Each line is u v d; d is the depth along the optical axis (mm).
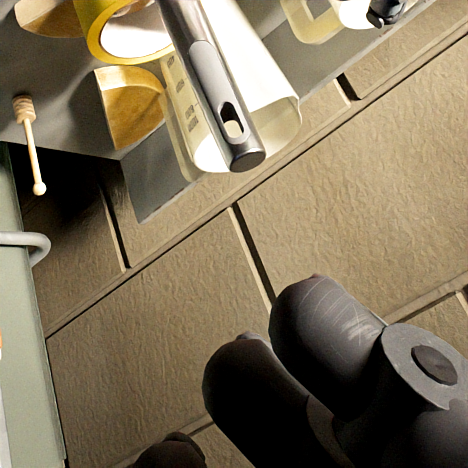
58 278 968
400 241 643
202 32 317
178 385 773
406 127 670
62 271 967
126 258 893
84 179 989
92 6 499
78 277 940
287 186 746
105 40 541
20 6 559
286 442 101
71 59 647
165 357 797
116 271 892
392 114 684
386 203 663
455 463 77
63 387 900
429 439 80
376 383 88
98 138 779
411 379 85
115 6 489
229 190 801
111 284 899
